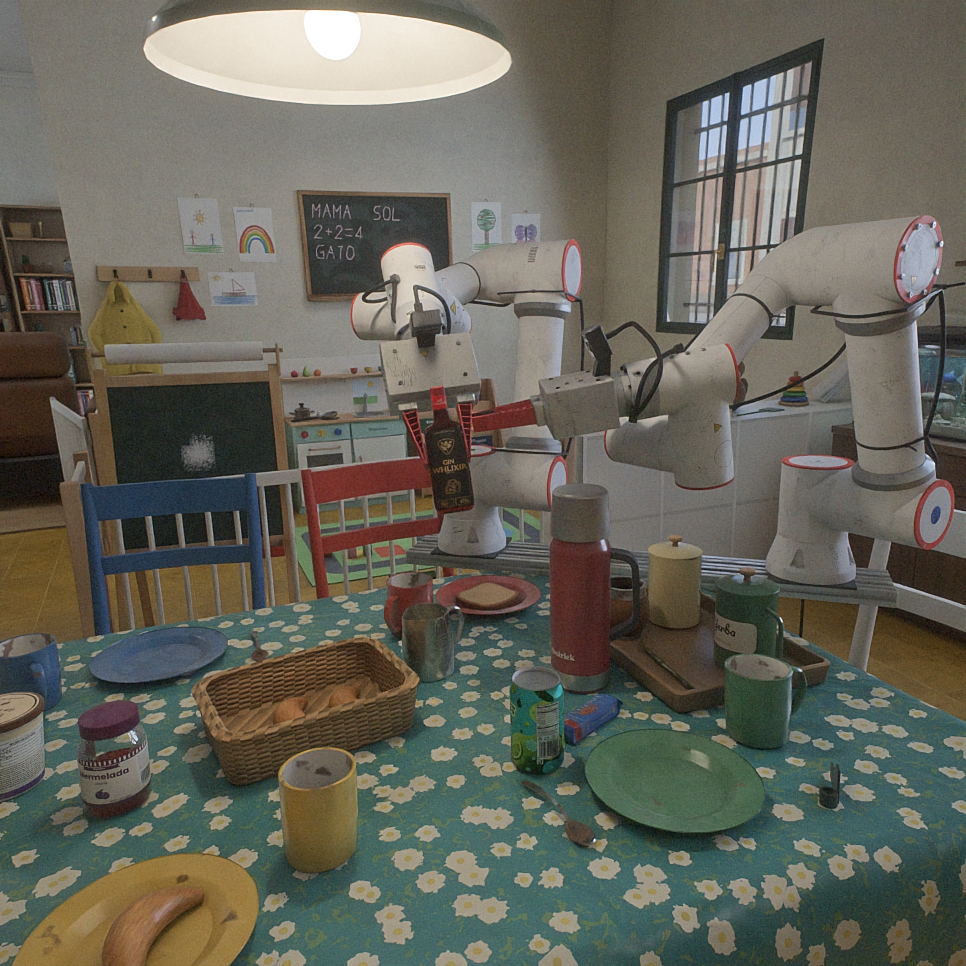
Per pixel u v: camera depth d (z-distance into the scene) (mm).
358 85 1145
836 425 3431
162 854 913
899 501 1364
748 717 1056
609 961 764
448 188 5244
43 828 971
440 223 5263
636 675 1231
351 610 1540
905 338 1255
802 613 1722
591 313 5798
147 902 795
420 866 872
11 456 5429
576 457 3279
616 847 892
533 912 806
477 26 851
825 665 1213
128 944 755
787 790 985
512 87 5253
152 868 869
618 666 1289
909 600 1681
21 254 7877
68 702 1250
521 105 5297
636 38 5163
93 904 830
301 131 4872
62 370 5175
